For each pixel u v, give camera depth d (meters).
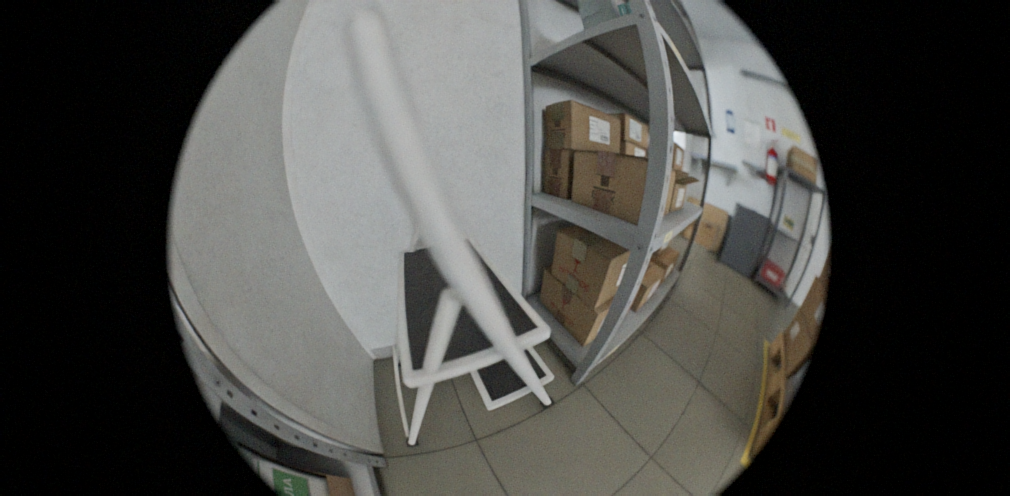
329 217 0.351
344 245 0.397
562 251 0.553
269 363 0.104
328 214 0.347
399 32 0.213
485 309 0.126
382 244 0.449
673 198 0.412
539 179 0.578
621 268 0.445
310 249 0.346
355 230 0.399
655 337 0.600
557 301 0.626
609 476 0.178
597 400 0.432
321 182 0.308
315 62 0.145
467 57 0.323
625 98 0.507
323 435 0.126
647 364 0.499
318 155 0.277
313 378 0.205
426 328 0.233
